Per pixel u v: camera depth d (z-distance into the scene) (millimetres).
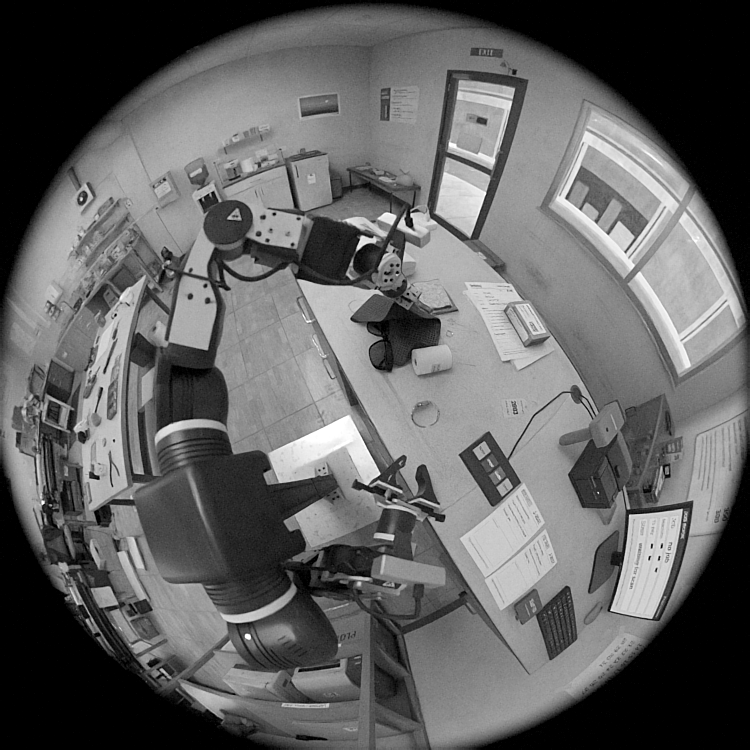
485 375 527
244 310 1734
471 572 347
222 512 127
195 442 165
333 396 1446
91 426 509
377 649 463
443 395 507
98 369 616
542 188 875
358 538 1114
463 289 638
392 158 1957
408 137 1487
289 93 832
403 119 1283
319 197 2273
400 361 532
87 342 1279
